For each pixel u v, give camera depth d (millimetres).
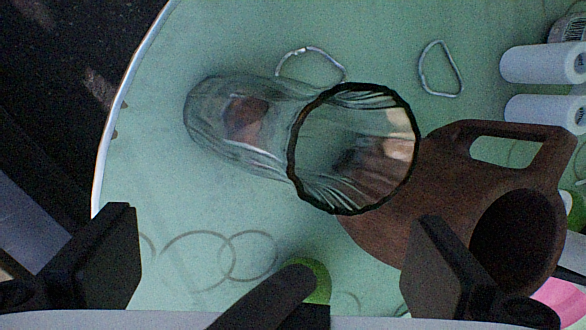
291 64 378
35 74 931
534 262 321
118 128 338
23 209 768
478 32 445
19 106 936
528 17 465
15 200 759
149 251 375
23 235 780
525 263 326
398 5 401
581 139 554
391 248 331
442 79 444
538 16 470
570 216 501
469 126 359
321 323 60
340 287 469
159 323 60
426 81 429
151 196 363
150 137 349
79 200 895
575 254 377
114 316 61
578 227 508
